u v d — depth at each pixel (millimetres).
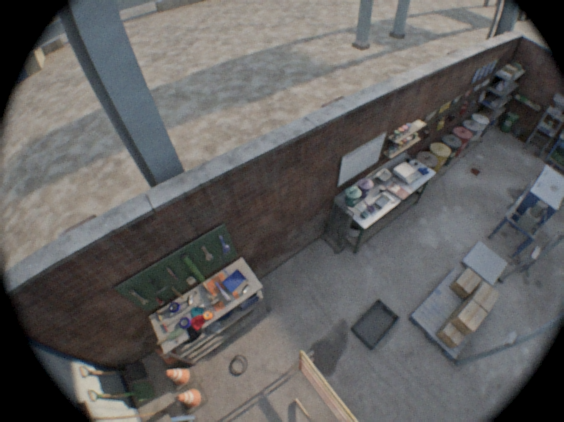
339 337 3578
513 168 5621
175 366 3362
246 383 3234
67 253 1777
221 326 3209
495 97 5997
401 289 3982
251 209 2881
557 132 5535
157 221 2161
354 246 4317
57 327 2100
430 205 5012
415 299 3868
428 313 3586
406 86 3302
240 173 2426
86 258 1912
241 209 2771
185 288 3036
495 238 4471
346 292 3990
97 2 1323
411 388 3106
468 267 3775
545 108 5547
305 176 3144
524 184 5292
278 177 2824
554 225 4565
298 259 4373
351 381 3212
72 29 1610
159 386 3191
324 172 3363
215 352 3487
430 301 3695
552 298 3650
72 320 2181
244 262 3306
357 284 4065
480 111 6176
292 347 3515
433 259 4280
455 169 5633
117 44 1559
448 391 3033
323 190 3653
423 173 4332
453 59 3775
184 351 3016
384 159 4308
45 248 1804
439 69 3549
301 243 4333
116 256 2098
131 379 3041
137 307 2686
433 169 4897
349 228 4230
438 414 2868
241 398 3119
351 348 3477
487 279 3881
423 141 4967
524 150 6034
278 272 4236
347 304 3872
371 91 3097
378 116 3332
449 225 4699
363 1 9017
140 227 2084
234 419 2961
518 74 5295
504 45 4739
